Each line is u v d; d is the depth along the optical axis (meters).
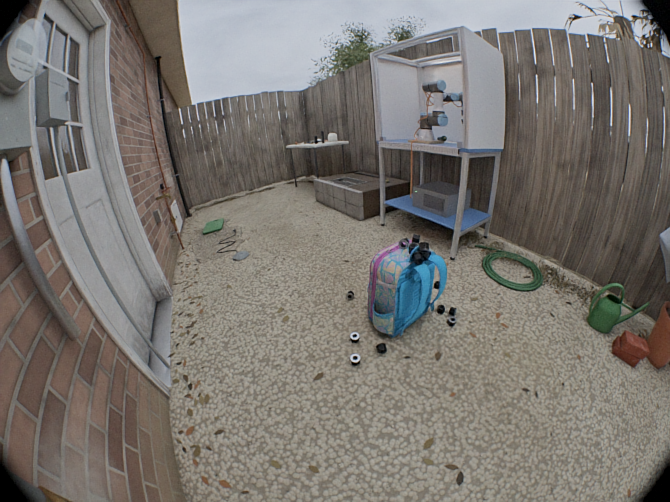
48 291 0.258
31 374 0.138
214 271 1.702
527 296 1.105
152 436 0.480
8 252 0.151
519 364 0.757
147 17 0.970
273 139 3.880
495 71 1.020
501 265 1.413
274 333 1.123
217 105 3.107
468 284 1.295
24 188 0.211
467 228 1.487
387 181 2.448
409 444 0.595
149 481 0.305
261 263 1.749
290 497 0.456
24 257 0.193
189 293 1.463
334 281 1.473
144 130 1.574
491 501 0.325
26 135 0.151
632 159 0.525
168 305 1.341
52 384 0.192
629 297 0.705
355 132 2.949
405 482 0.476
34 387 0.130
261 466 0.551
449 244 1.743
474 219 1.591
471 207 1.886
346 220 2.347
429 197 1.725
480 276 1.344
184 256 1.992
